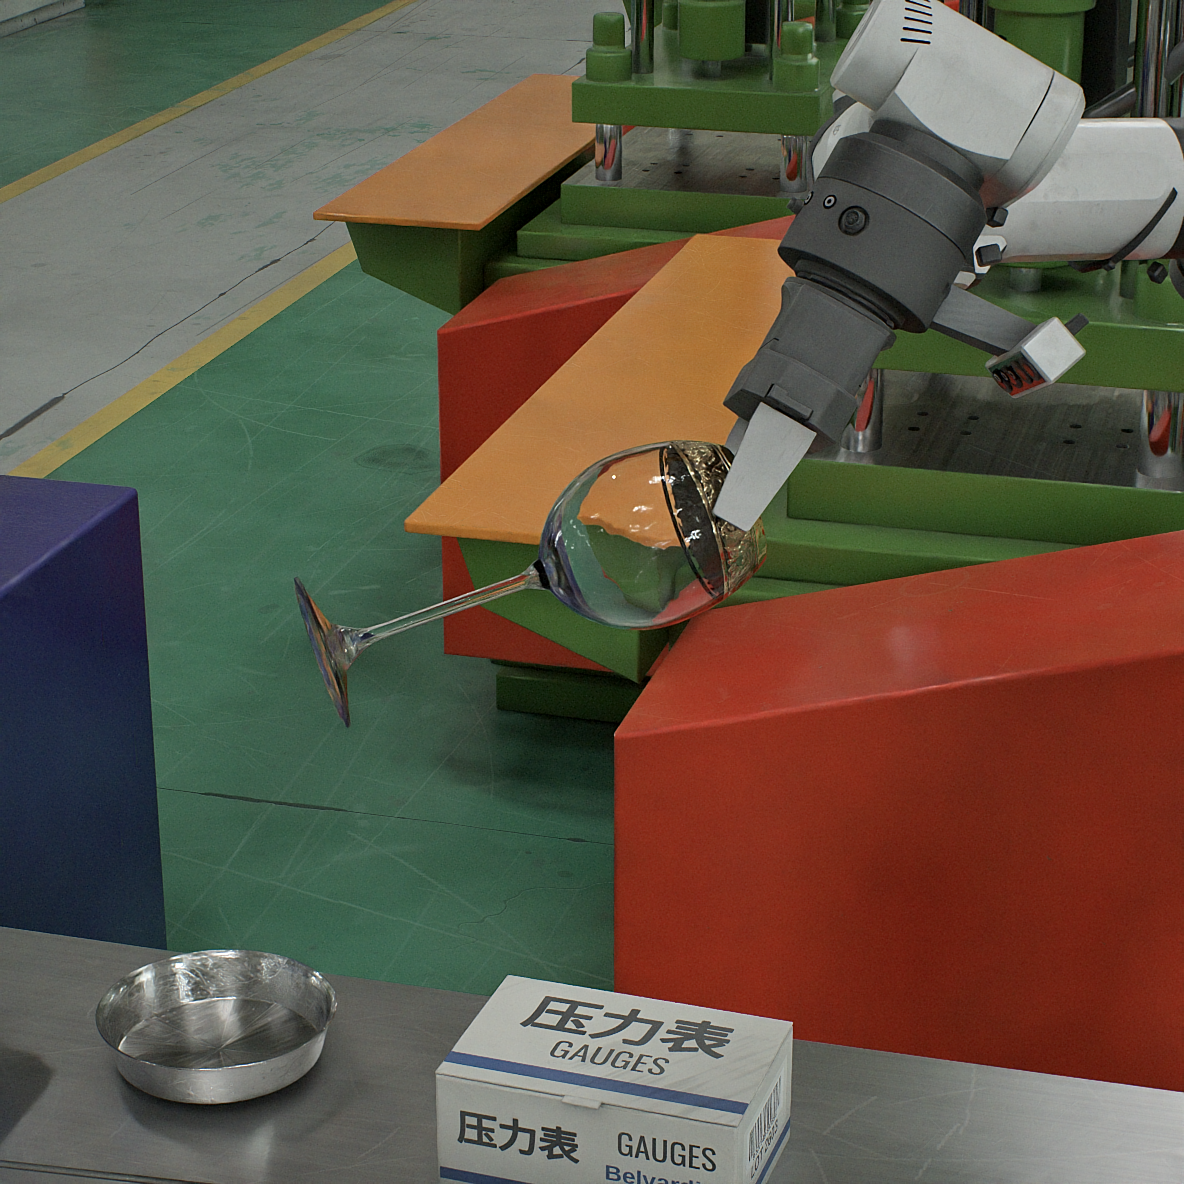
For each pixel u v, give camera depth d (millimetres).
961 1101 1718
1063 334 1406
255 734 4236
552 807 3997
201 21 10115
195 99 8773
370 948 3607
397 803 4011
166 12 10300
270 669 4473
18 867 2677
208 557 4949
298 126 8387
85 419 5699
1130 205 1736
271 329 6318
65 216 7333
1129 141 1741
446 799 4023
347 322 6370
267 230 7182
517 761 4144
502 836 3911
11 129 8367
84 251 6987
